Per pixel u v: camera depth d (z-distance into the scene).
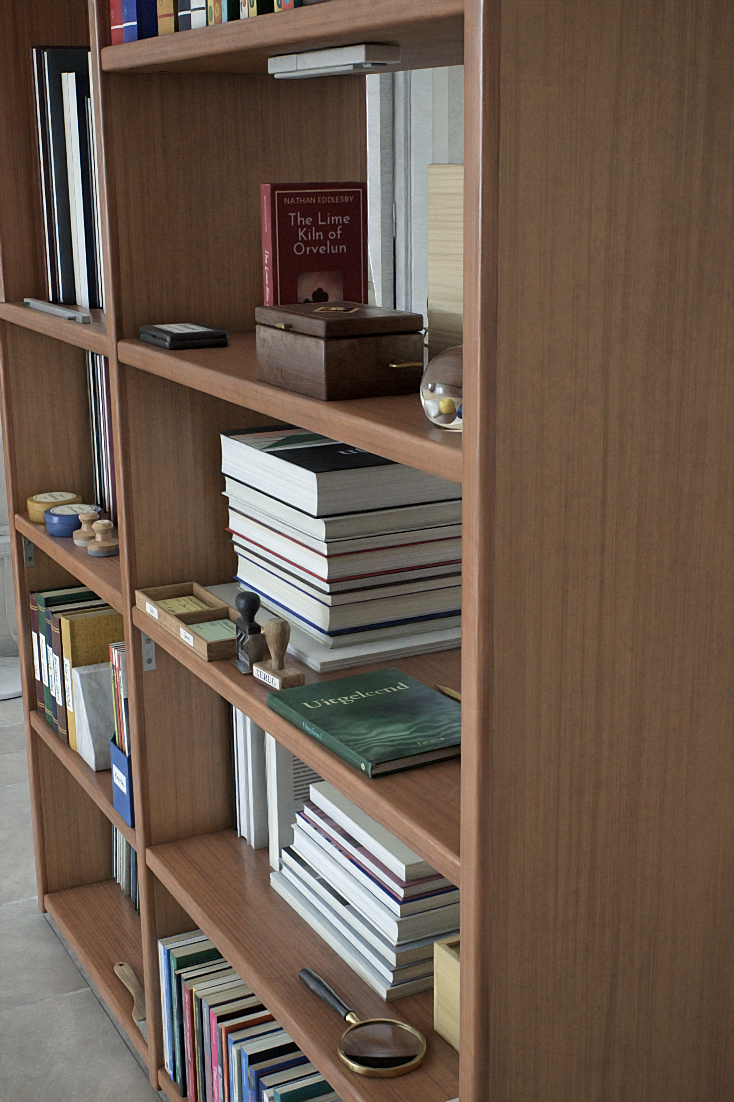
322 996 1.566
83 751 2.200
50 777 2.451
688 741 1.211
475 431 1.057
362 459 1.632
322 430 1.291
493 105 0.998
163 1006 1.984
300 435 1.773
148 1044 2.026
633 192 1.065
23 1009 2.260
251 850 1.918
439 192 1.367
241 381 1.442
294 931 1.718
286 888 1.789
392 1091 1.424
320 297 1.510
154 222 1.748
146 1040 2.067
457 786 1.310
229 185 1.779
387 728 1.402
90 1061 2.128
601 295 1.072
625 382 1.100
